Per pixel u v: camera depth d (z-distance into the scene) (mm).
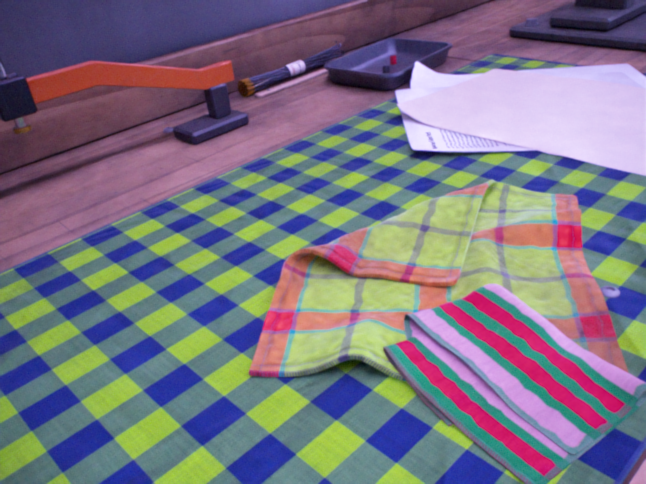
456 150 574
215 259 457
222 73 678
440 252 421
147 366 361
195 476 290
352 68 845
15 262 484
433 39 967
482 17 1067
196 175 597
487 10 1112
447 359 332
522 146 574
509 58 833
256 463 293
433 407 311
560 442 284
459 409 306
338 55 880
